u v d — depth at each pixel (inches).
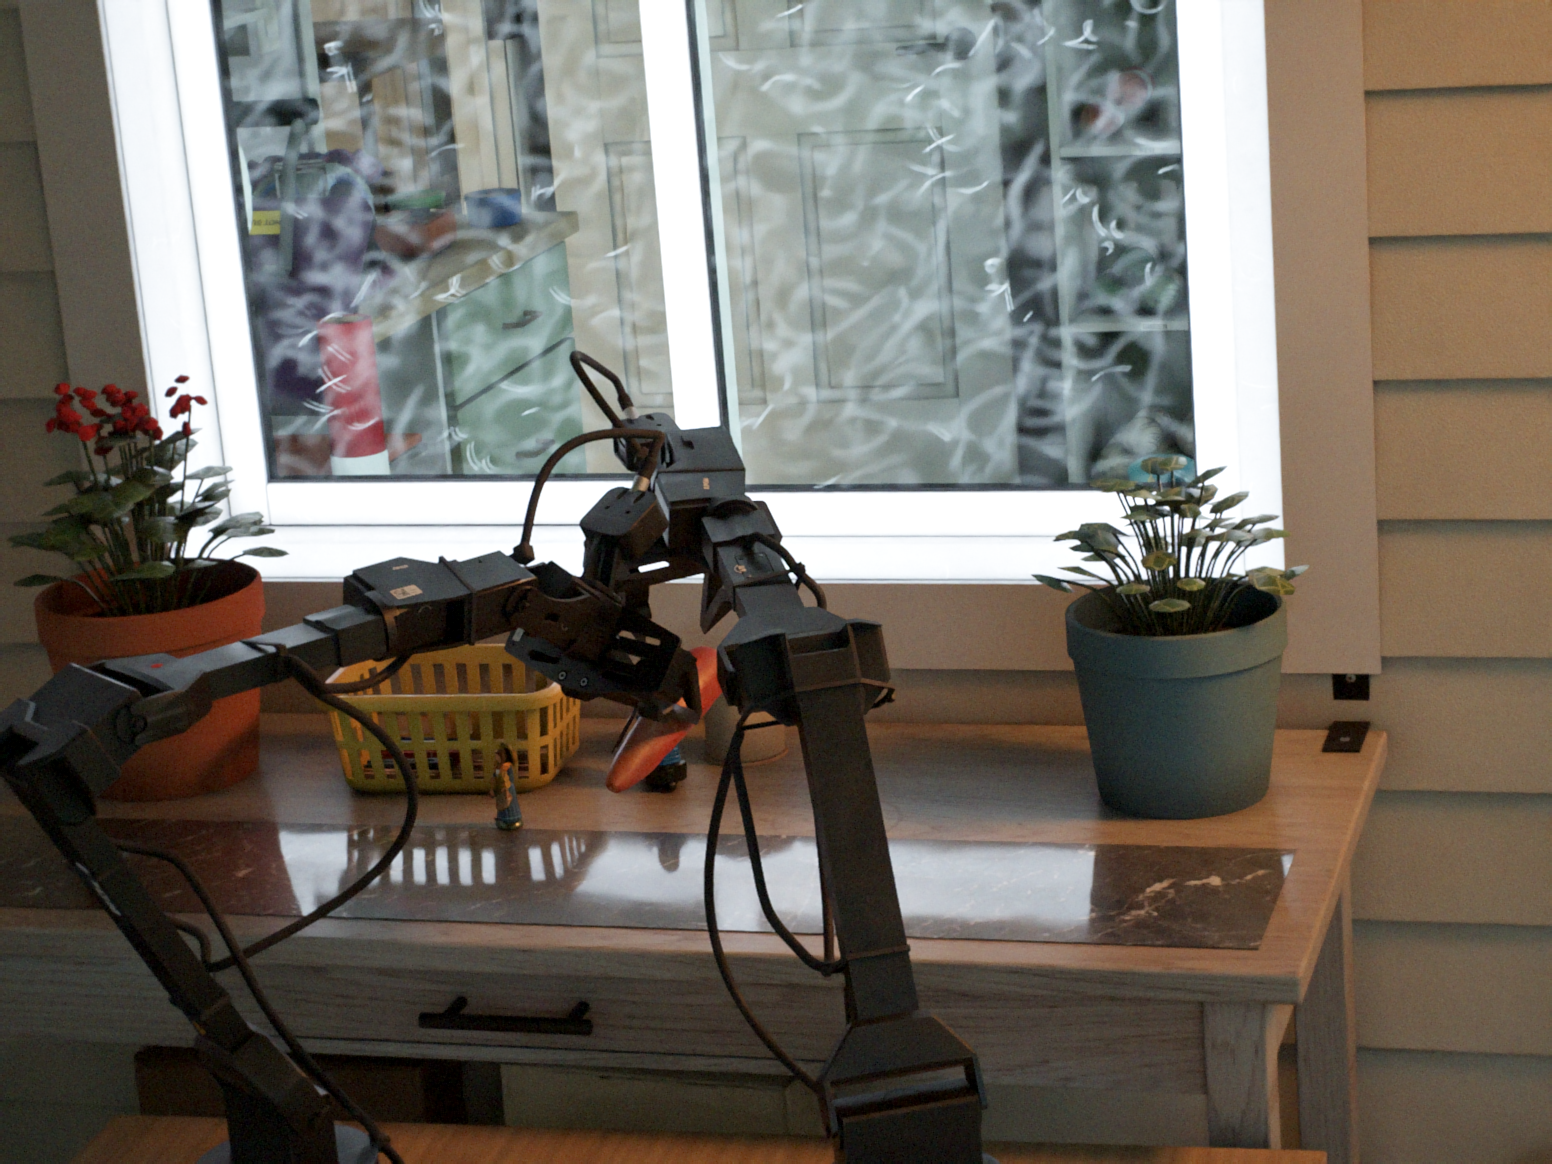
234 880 103.81
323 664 86.09
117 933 100.56
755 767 110.47
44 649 123.14
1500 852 109.82
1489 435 106.14
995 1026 94.93
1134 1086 94.25
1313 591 108.97
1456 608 107.93
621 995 97.90
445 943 97.56
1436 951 111.43
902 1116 83.55
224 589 115.86
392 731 109.66
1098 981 92.12
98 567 121.27
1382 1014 112.45
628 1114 110.19
